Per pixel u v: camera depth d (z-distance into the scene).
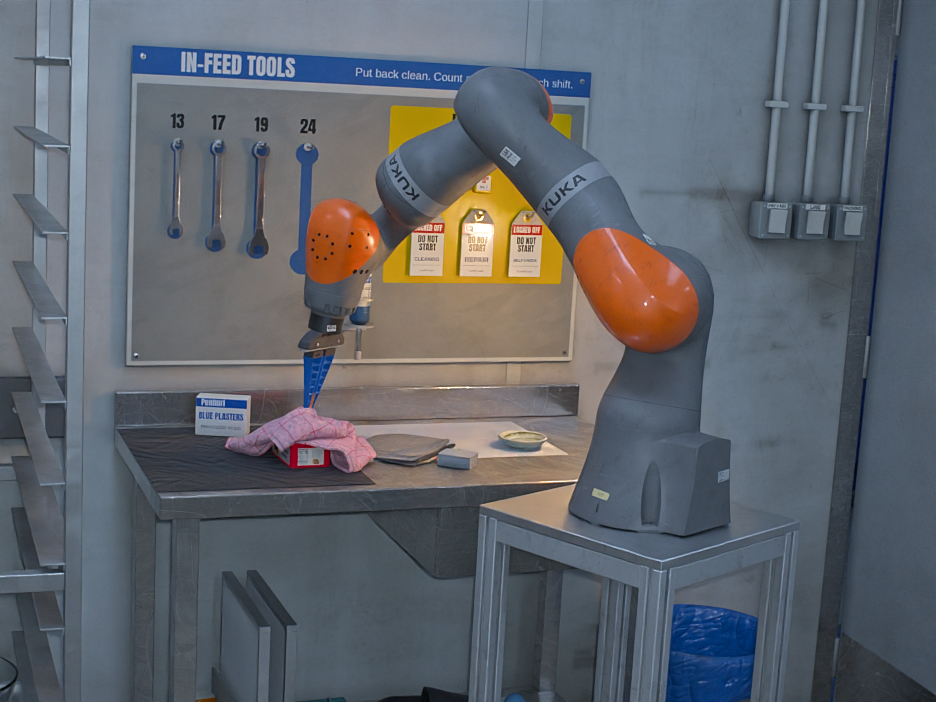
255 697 2.820
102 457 3.062
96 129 2.945
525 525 2.499
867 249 3.599
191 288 3.048
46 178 2.824
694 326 2.456
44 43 2.780
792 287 3.551
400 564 3.330
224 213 3.045
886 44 3.519
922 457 3.437
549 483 2.801
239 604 2.938
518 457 2.973
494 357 3.303
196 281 3.049
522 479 2.806
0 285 2.934
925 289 3.428
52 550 2.361
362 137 3.115
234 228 3.057
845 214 3.505
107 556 3.102
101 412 3.046
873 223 3.593
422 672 3.395
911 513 3.477
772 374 3.573
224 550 3.186
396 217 2.693
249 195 3.056
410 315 3.219
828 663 3.775
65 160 2.935
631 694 2.371
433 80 3.145
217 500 2.588
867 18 3.494
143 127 2.960
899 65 3.528
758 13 3.395
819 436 3.650
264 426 2.831
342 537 3.272
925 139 3.428
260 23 3.018
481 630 2.599
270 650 2.920
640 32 3.304
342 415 3.198
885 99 3.545
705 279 2.477
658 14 3.311
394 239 2.811
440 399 3.268
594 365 3.408
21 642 2.920
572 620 3.504
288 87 3.044
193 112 2.988
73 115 2.189
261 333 3.115
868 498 3.652
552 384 3.358
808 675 3.765
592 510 2.494
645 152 3.359
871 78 3.526
